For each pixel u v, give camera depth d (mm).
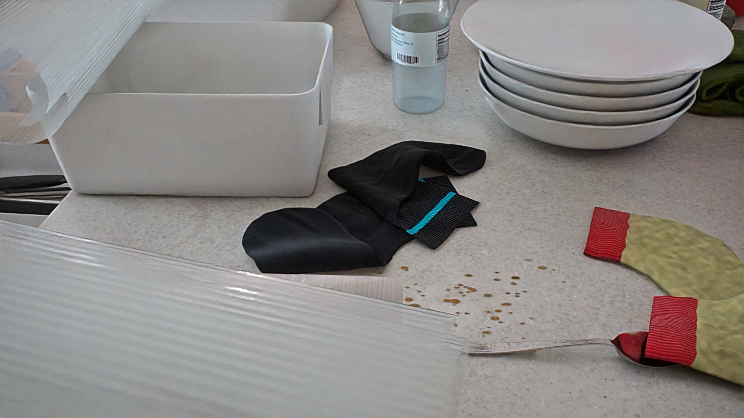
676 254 535
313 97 562
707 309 474
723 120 731
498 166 662
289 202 618
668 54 654
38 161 970
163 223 594
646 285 516
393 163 642
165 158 597
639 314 490
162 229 587
